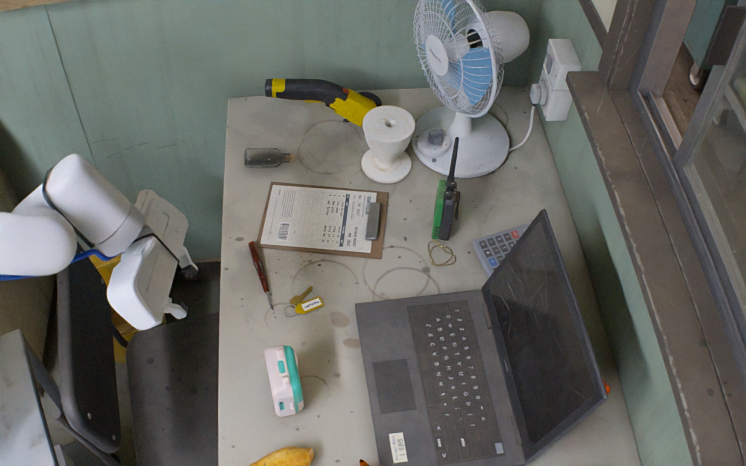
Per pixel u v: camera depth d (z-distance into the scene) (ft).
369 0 5.071
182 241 3.537
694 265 3.438
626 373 4.158
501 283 4.283
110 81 5.379
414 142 5.235
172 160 6.140
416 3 5.127
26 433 4.003
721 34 2.920
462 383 4.143
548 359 3.772
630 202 3.654
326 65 5.511
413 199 4.994
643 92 4.026
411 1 5.109
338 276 4.617
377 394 4.094
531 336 3.941
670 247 3.496
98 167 6.098
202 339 5.405
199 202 6.600
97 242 3.136
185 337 5.409
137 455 4.865
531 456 3.816
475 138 5.178
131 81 5.408
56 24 4.881
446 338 4.313
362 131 5.350
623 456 3.967
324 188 5.009
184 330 5.443
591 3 4.242
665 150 3.746
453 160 4.406
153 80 5.430
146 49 5.188
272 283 4.572
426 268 4.673
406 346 4.277
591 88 4.148
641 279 3.419
